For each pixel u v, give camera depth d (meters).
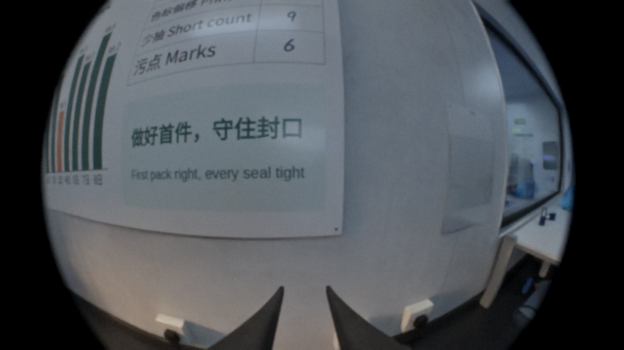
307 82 0.323
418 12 0.344
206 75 0.296
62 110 0.214
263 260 0.359
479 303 0.490
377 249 0.389
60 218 0.252
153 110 0.287
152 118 0.289
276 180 0.334
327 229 0.355
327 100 0.331
